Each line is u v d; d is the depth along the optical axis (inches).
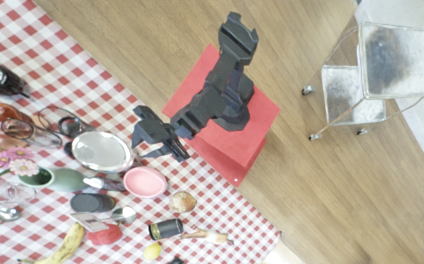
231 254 38.07
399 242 98.86
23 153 21.16
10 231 27.60
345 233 85.09
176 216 34.23
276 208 71.28
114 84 30.39
